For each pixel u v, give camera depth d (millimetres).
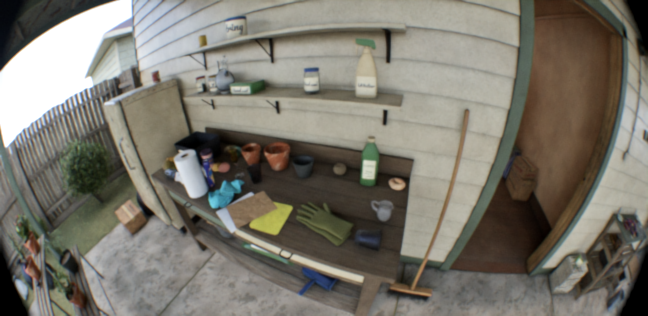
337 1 825
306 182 1085
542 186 1517
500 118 758
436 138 948
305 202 950
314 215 839
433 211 1141
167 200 1518
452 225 1133
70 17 589
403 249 1390
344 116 1103
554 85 1313
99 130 2122
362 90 845
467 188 989
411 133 993
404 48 816
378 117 1018
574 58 846
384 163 1095
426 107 902
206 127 1598
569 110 1069
